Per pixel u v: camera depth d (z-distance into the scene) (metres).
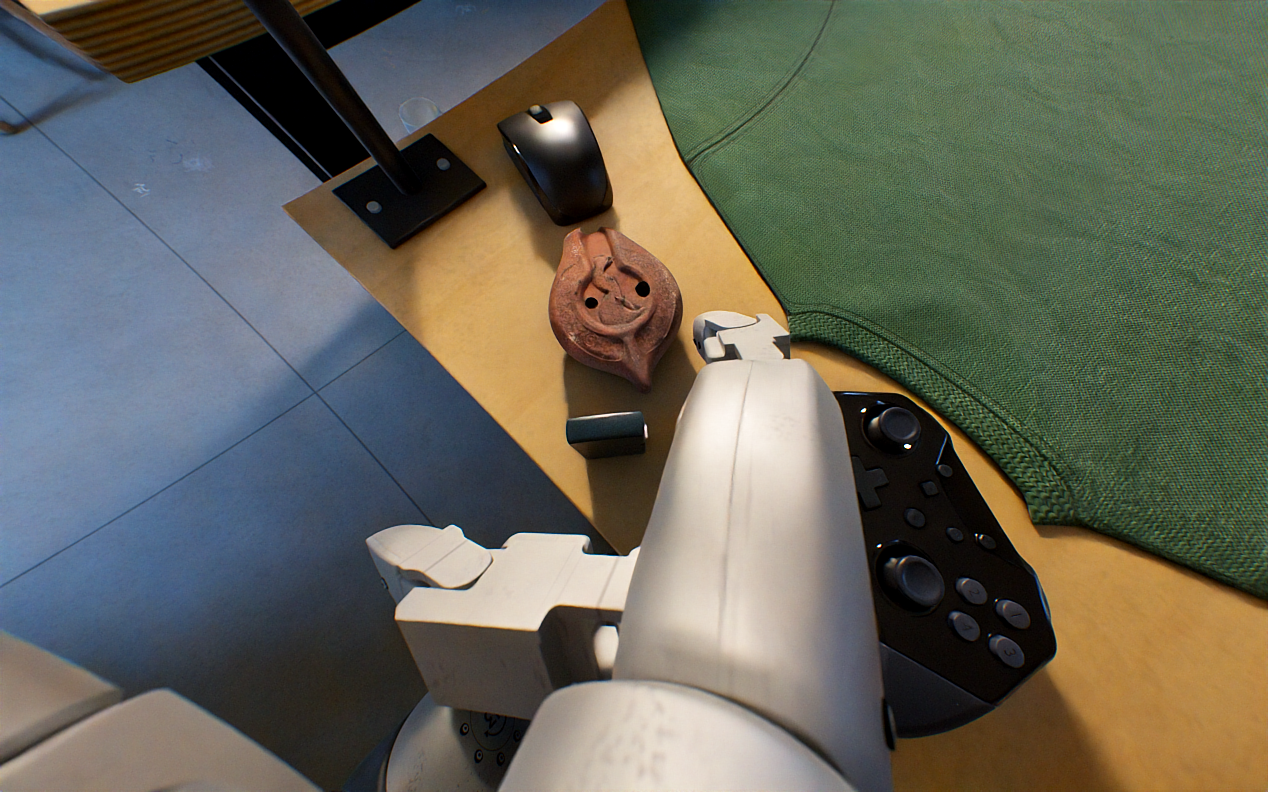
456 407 1.091
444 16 1.562
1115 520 0.226
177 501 1.017
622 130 0.320
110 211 1.264
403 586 0.103
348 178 0.300
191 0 0.238
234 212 1.276
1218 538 0.224
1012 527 0.228
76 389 1.101
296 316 1.173
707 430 0.083
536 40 1.540
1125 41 0.333
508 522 0.997
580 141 0.268
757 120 0.318
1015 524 0.228
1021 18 0.344
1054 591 0.219
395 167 0.271
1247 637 0.216
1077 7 0.345
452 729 0.297
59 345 1.137
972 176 0.299
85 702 0.053
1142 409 0.245
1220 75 0.320
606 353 0.227
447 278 0.275
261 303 1.184
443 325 0.264
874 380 0.254
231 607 0.948
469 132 0.316
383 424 1.075
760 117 0.319
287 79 0.305
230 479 1.032
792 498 0.066
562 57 0.343
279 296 1.192
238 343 1.144
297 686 0.902
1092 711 0.204
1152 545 0.224
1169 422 0.243
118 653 0.929
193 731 0.054
